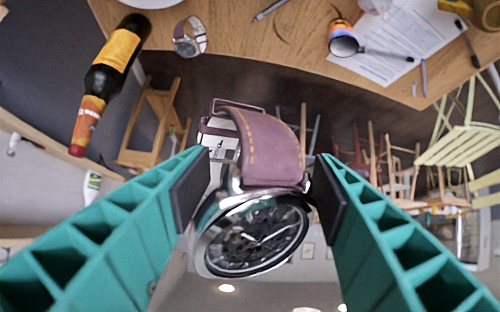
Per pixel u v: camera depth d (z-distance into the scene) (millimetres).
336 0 235
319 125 2093
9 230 394
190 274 5066
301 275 5661
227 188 54
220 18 299
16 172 488
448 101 1227
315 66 393
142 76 1473
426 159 714
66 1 479
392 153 2466
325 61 373
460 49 229
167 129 2125
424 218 4180
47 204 688
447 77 307
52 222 722
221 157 123
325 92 1547
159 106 1649
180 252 4257
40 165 629
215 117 85
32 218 584
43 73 533
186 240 3554
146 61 1344
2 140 399
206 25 315
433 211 1917
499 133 393
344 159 2959
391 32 262
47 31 462
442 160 688
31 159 569
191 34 336
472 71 259
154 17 290
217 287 4362
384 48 301
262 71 1415
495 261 2208
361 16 251
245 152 55
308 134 2335
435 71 307
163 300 2940
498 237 2297
